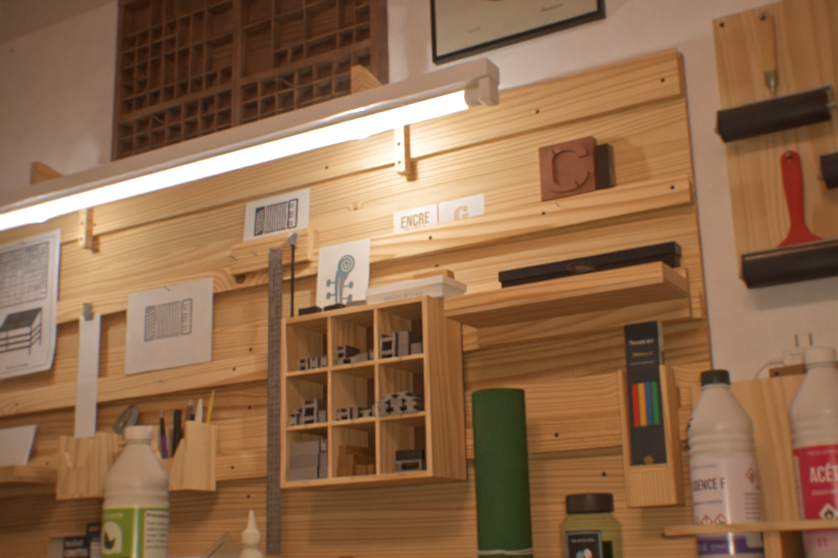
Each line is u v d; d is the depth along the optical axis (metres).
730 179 1.627
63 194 2.125
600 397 1.648
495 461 1.570
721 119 1.606
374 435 1.808
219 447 1.991
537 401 1.699
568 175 1.729
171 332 2.089
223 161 1.919
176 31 2.264
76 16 2.493
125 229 2.229
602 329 1.640
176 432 1.993
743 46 1.659
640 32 1.765
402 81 1.745
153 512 1.402
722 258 1.621
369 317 1.789
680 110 1.679
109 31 2.424
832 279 1.535
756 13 1.660
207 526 1.973
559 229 1.738
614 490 1.608
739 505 1.261
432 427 1.641
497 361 1.748
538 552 1.647
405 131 1.894
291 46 2.093
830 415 1.223
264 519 1.913
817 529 1.206
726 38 1.676
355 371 1.768
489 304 1.619
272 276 1.972
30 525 2.200
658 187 1.651
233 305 2.050
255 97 2.145
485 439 1.584
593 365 1.664
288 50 2.096
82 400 2.172
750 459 1.282
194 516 1.993
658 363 1.563
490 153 1.835
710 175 1.656
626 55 1.769
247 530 1.588
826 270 1.491
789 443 1.333
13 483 2.105
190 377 2.043
